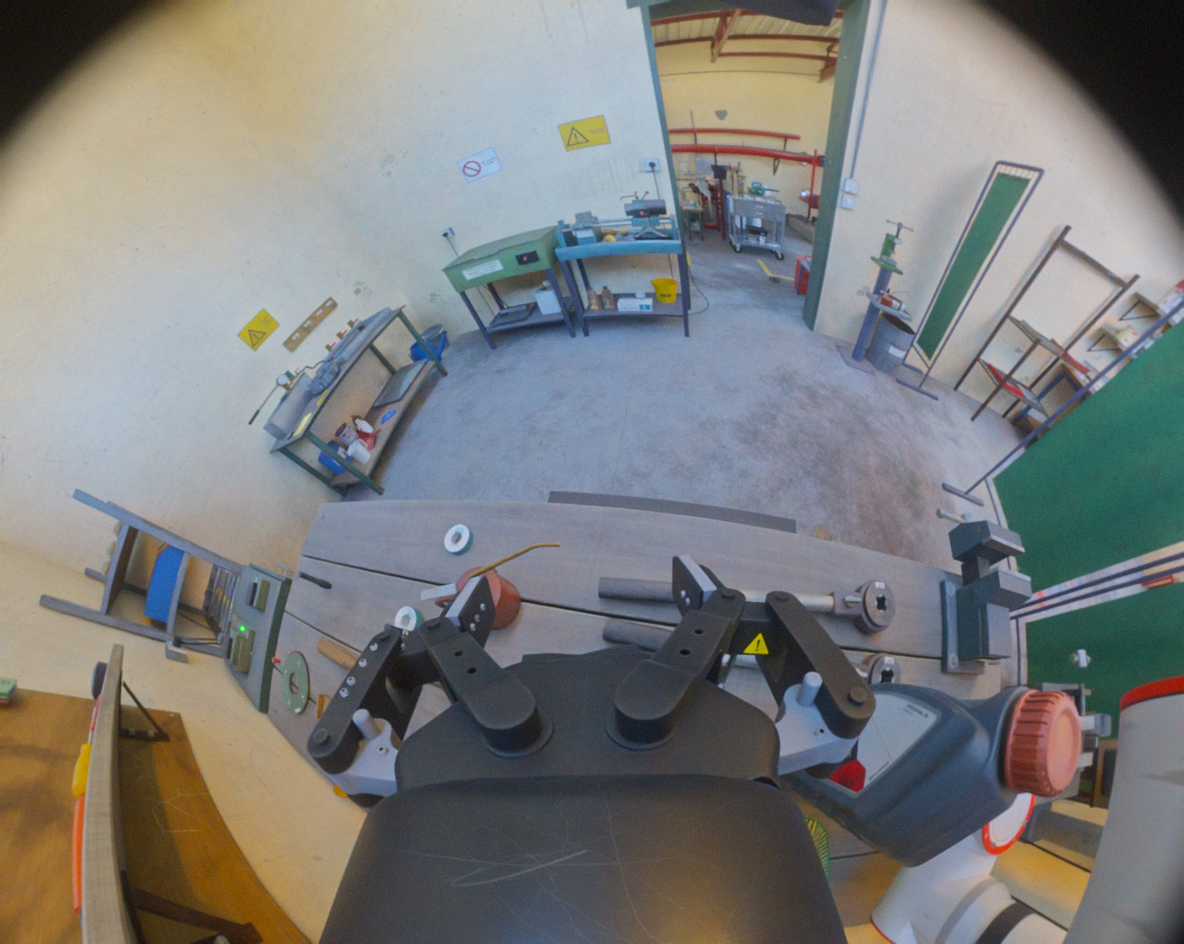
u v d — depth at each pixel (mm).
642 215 969
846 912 183
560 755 57
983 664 209
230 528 1305
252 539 1495
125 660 285
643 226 1038
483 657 79
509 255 1333
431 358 2108
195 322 540
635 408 1664
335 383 1380
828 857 249
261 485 1485
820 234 759
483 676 72
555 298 1791
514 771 54
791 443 1355
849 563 389
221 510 1211
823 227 685
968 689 229
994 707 60
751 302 1779
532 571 532
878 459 1167
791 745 52
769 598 93
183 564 631
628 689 60
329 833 359
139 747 156
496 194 1054
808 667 65
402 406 2013
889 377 1240
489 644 516
